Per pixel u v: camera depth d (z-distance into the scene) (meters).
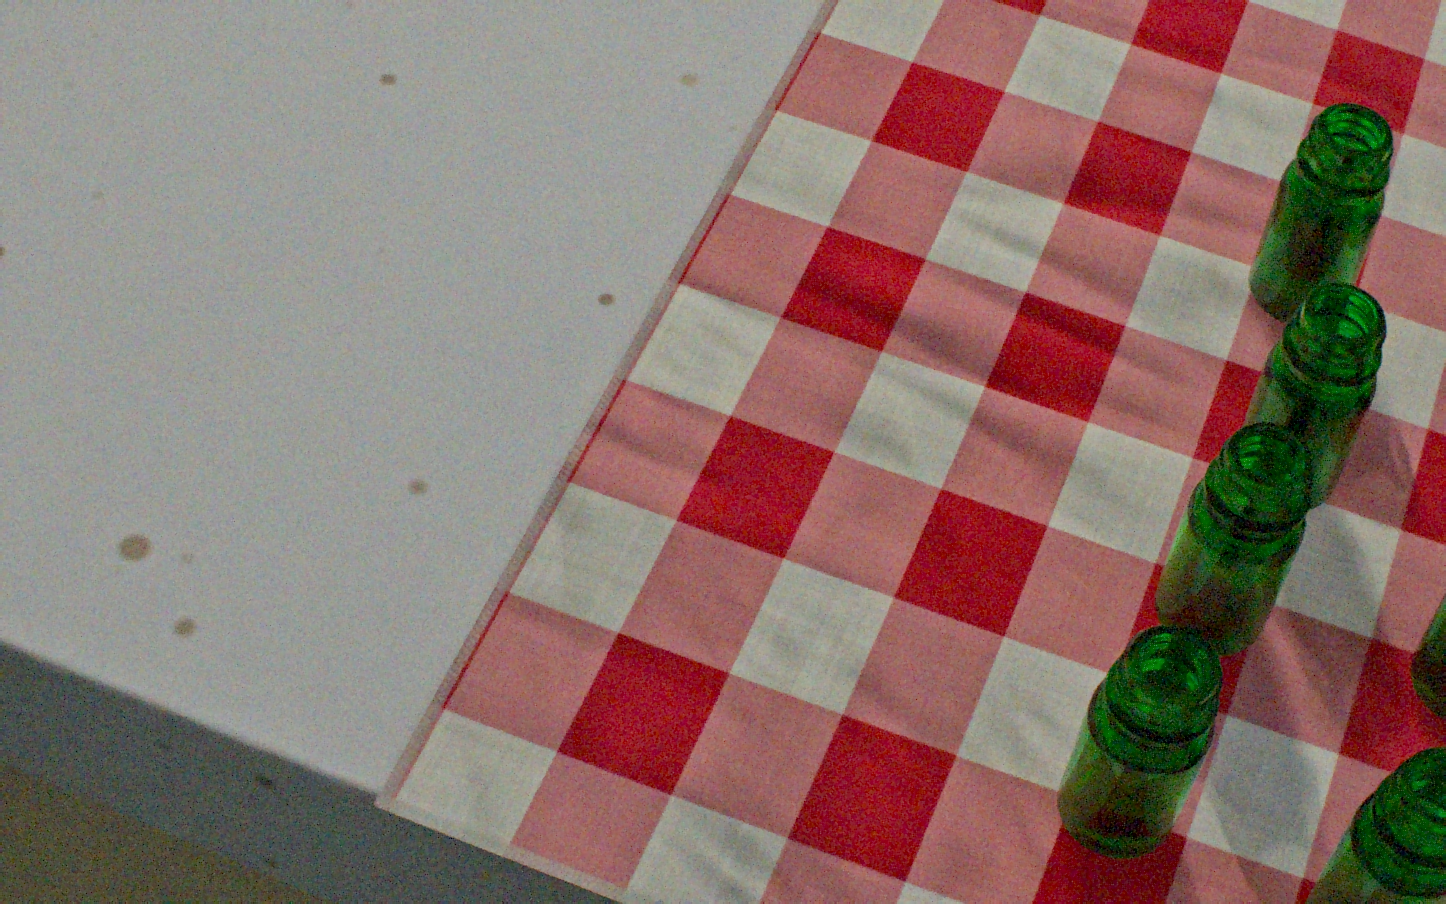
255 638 0.446
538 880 0.427
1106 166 0.532
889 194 0.523
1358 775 0.440
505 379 0.487
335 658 0.445
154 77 0.534
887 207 0.520
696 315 0.499
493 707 0.439
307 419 0.478
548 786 0.430
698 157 0.528
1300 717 0.448
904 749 0.439
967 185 0.526
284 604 0.451
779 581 0.460
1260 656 0.455
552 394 0.486
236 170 0.518
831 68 0.546
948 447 0.482
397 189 0.517
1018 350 0.498
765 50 0.550
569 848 0.423
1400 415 0.494
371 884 0.457
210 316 0.493
